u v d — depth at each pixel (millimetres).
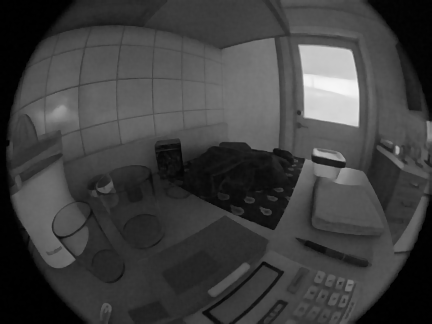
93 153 239
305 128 1283
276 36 341
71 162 183
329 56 836
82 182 209
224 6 200
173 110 409
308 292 51
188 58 397
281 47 1045
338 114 1006
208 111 530
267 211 215
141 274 100
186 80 418
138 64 277
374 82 521
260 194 265
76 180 195
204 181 262
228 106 635
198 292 64
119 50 216
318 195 196
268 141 1144
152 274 74
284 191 266
